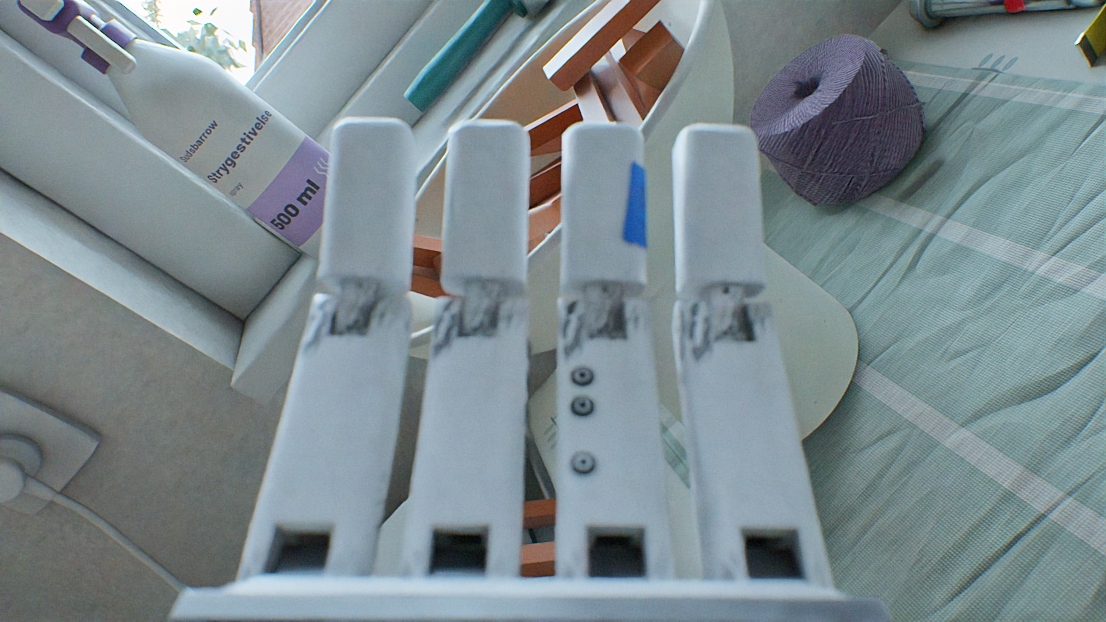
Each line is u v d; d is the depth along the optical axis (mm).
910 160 465
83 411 587
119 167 608
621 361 118
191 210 634
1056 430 316
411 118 652
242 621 78
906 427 365
